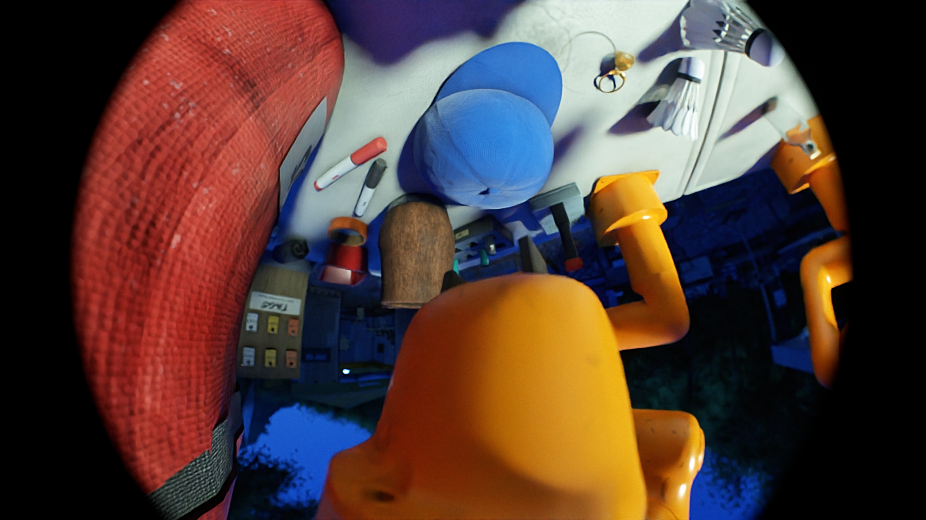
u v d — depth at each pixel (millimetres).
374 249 487
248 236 63
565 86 144
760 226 1525
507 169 155
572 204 299
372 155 206
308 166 217
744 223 1515
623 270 3598
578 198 283
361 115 168
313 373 2788
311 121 94
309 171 225
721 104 96
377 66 123
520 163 152
